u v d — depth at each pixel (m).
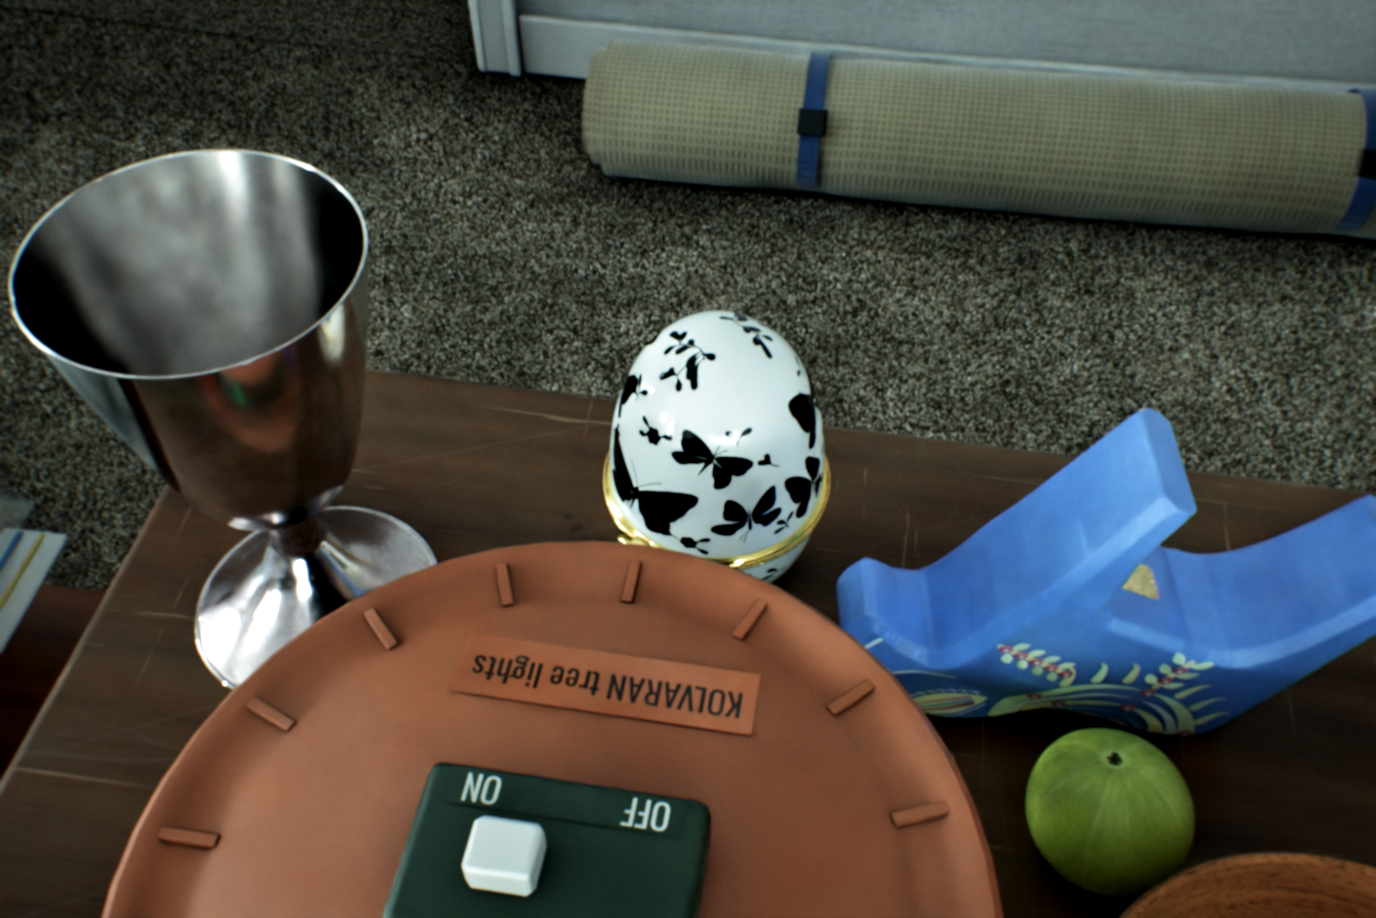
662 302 1.636
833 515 0.464
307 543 0.408
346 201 0.346
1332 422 1.510
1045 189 1.654
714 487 0.382
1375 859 0.388
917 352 1.581
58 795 0.401
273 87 1.906
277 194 0.362
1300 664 0.377
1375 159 1.587
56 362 0.313
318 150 1.817
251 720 0.317
